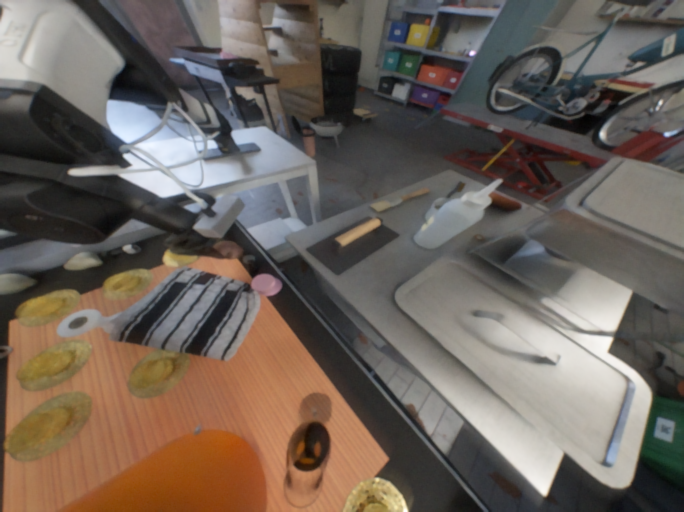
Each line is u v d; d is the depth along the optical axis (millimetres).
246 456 203
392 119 3154
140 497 131
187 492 142
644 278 236
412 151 2445
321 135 2238
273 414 242
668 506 660
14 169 146
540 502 690
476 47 2764
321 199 1699
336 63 2028
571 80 1478
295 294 346
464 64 2973
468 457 749
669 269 208
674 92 1210
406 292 269
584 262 273
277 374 269
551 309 334
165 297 311
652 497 679
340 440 232
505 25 2211
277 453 222
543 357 227
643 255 215
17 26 159
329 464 219
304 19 1663
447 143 2688
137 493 133
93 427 224
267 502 199
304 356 285
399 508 203
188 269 356
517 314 264
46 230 160
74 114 161
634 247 217
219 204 241
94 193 174
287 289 351
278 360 280
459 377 260
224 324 292
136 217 224
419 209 484
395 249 395
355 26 3598
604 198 254
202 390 252
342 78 2171
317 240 396
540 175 1984
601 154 1521
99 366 260
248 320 292
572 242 266
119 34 208
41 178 156
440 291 278
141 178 478
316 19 1620
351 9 3359
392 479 216
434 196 525
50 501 190
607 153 1544
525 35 2157
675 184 296
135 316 286
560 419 195
